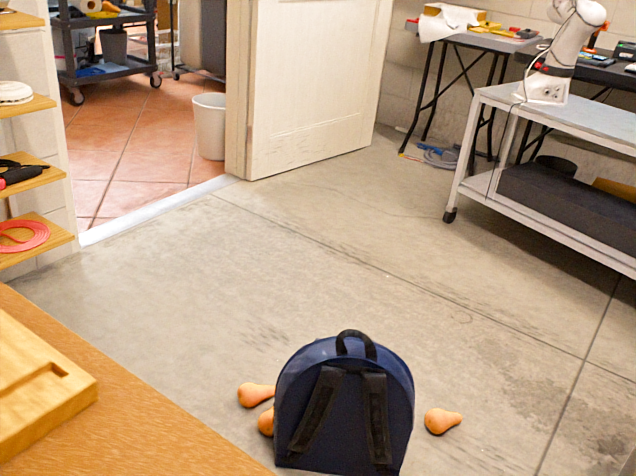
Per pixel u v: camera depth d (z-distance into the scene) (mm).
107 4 3709
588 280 2325
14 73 1702
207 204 2569
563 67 2176
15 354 416
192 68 4404
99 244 2201
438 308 2056
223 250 2251
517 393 1720
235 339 1806
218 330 1835
